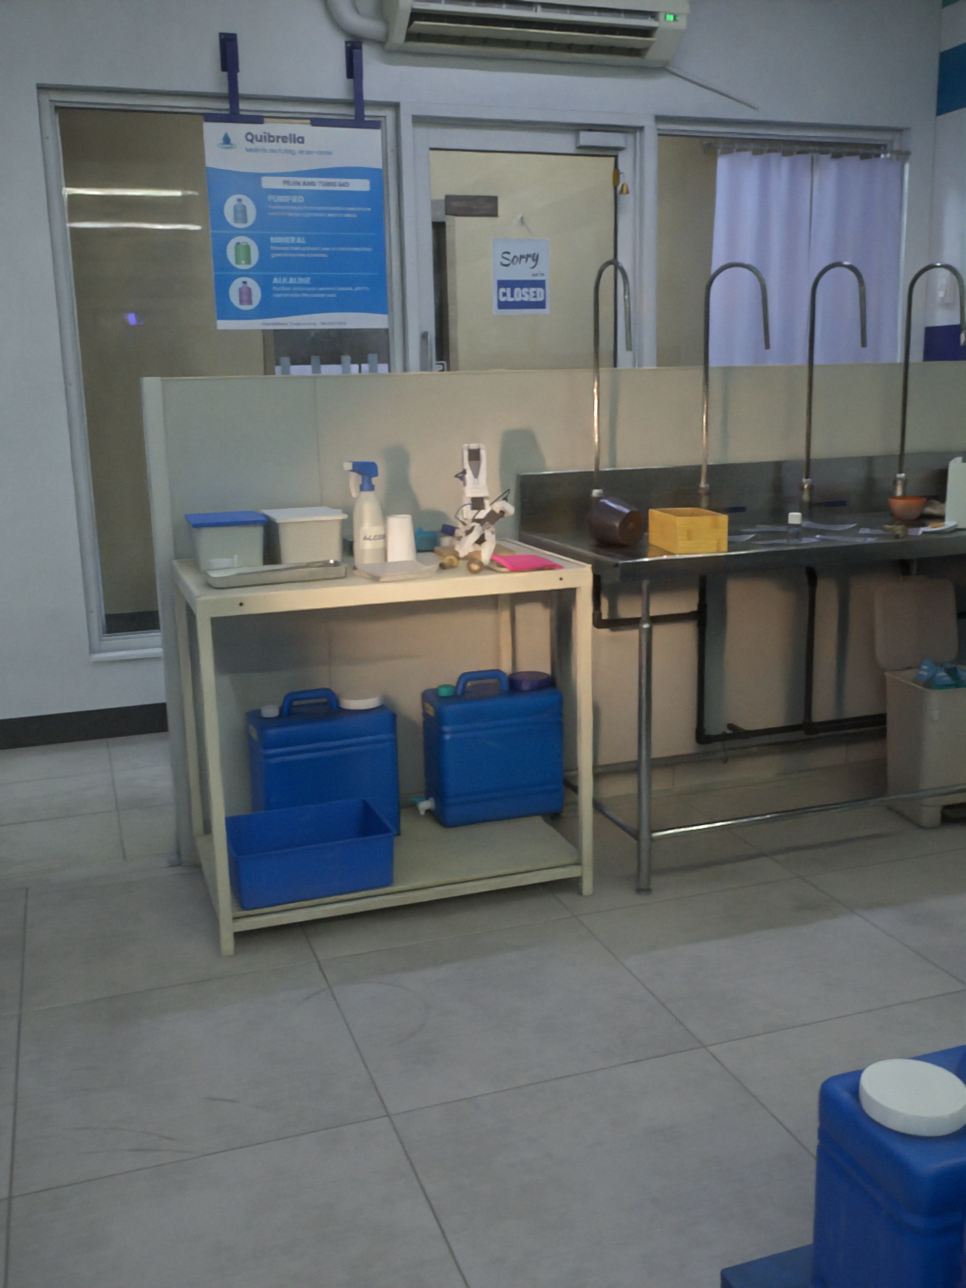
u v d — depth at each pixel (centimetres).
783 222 476.1
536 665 336.2
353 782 298.7
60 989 250.4
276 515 286.2
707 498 330.2
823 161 469.6
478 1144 196.2
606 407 327.9
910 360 507.8
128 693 430.1
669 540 285.9
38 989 250.6
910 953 257.1
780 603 357.9
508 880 282.1
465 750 308.1
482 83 428.3
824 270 325.8
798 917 275.4
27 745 422.3
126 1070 220.0
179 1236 176.6
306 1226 178.1
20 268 392.3
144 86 393.6
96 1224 179.6
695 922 274.2
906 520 337.4
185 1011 240.4
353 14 403.6
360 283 423.4
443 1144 196.5
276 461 302.1
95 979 254.3
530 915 279.7
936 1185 122.2
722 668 355.8
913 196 493.0
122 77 391.0
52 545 412.1
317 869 268.8
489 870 284.2
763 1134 197.1
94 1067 221.2
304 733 291.3
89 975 256.1
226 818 285.4
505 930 272.5
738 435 342.5
